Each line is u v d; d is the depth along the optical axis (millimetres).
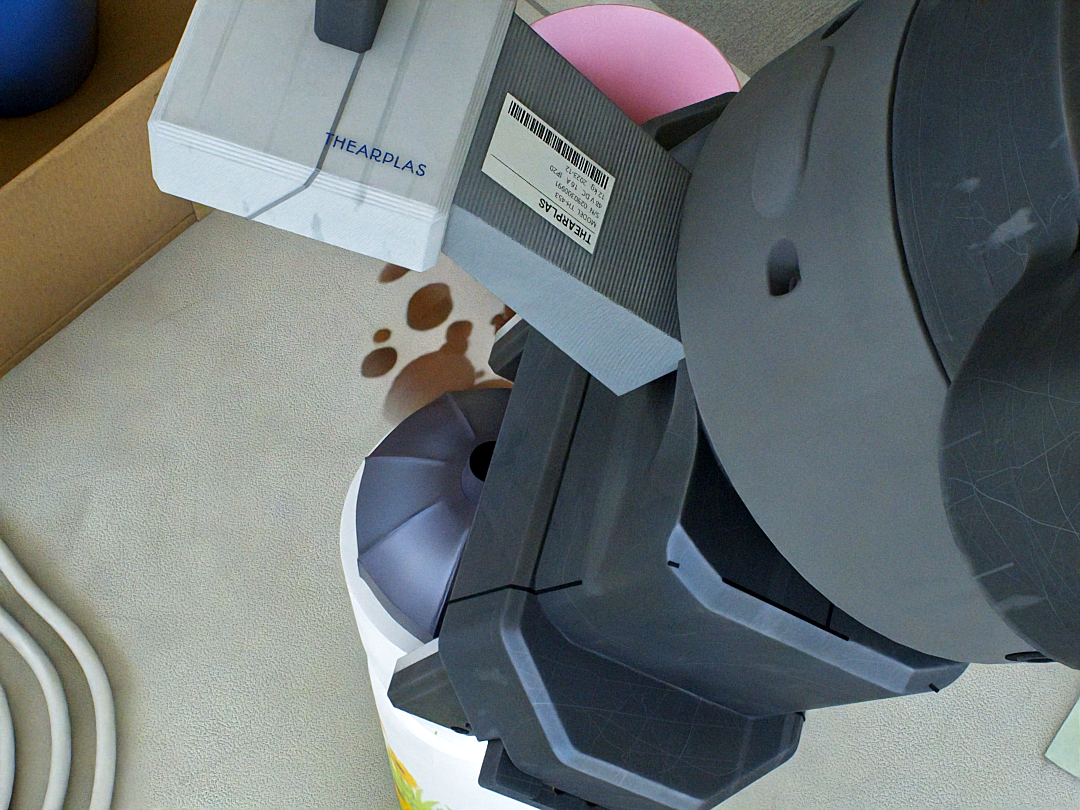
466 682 278
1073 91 167
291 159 209
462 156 214
